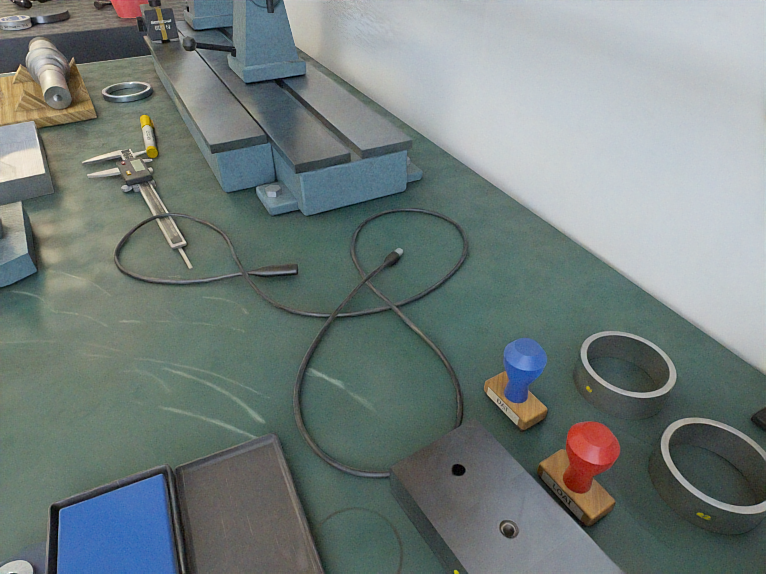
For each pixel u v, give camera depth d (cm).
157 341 45.9
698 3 41.0
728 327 46.6
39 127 83.0
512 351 36.0
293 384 42.0
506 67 62.6
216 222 61.2
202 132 64.3
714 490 34.9
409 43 80.5
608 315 48.4
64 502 32.8
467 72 69.6
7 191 64.0
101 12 130.7
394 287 51.7
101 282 52.4
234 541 32.0
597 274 53.3
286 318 48.2
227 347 45.3
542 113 59.5
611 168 53.1
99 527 31.6
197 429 38.7
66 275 53.3
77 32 116.1
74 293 51.1
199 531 32.5
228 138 62.8
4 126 76.7
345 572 30.9
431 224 60.7
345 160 59.9
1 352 44.9
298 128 65.1
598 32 49.8
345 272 53.6
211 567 30.8
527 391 38.4
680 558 31.4
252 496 34.3
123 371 43.2
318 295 50.7
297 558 31.2
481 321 47.8
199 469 35.8
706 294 47.6
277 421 39.3
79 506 32.6
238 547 31.7
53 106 83.9
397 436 38.2
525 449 37.3
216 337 46.3
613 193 53.8
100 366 43.6
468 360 44.0
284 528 32.6
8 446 37.6
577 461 30.7
